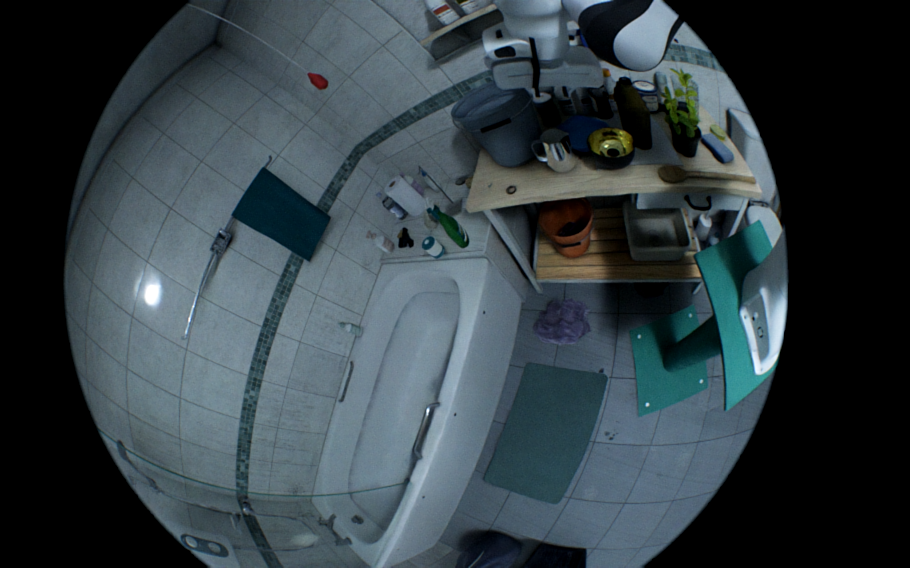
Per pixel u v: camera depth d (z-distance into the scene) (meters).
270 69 0.686
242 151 0.753
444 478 0.754
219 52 0.426
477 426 0.929
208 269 0.649
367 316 1.269
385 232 1.427
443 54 0.617
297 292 1.022
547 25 0.125
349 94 0.877
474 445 0.924
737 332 0.109
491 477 0.905
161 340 0.475
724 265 0.169
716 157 0.175
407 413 1.309
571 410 0.861
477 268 0.947
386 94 0.857
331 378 1.131
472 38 0.518
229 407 0.687
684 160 0.277
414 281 1.265
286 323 0.972
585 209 0.911
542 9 0.100
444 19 0.394
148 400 0.334
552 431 0.864
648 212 0.761
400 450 1.198
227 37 0.367
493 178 0.731
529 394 1.045
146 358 0.388
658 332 0.708
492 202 0.686
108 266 0.236
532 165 0.643
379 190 1.387
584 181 0.499
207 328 0.671
